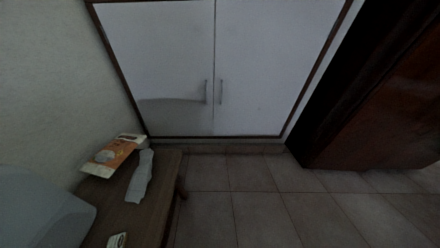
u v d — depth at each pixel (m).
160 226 0.297
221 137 0.852
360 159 0.706
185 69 0.572
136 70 0.579
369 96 0.483
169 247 0.534
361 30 0.507
